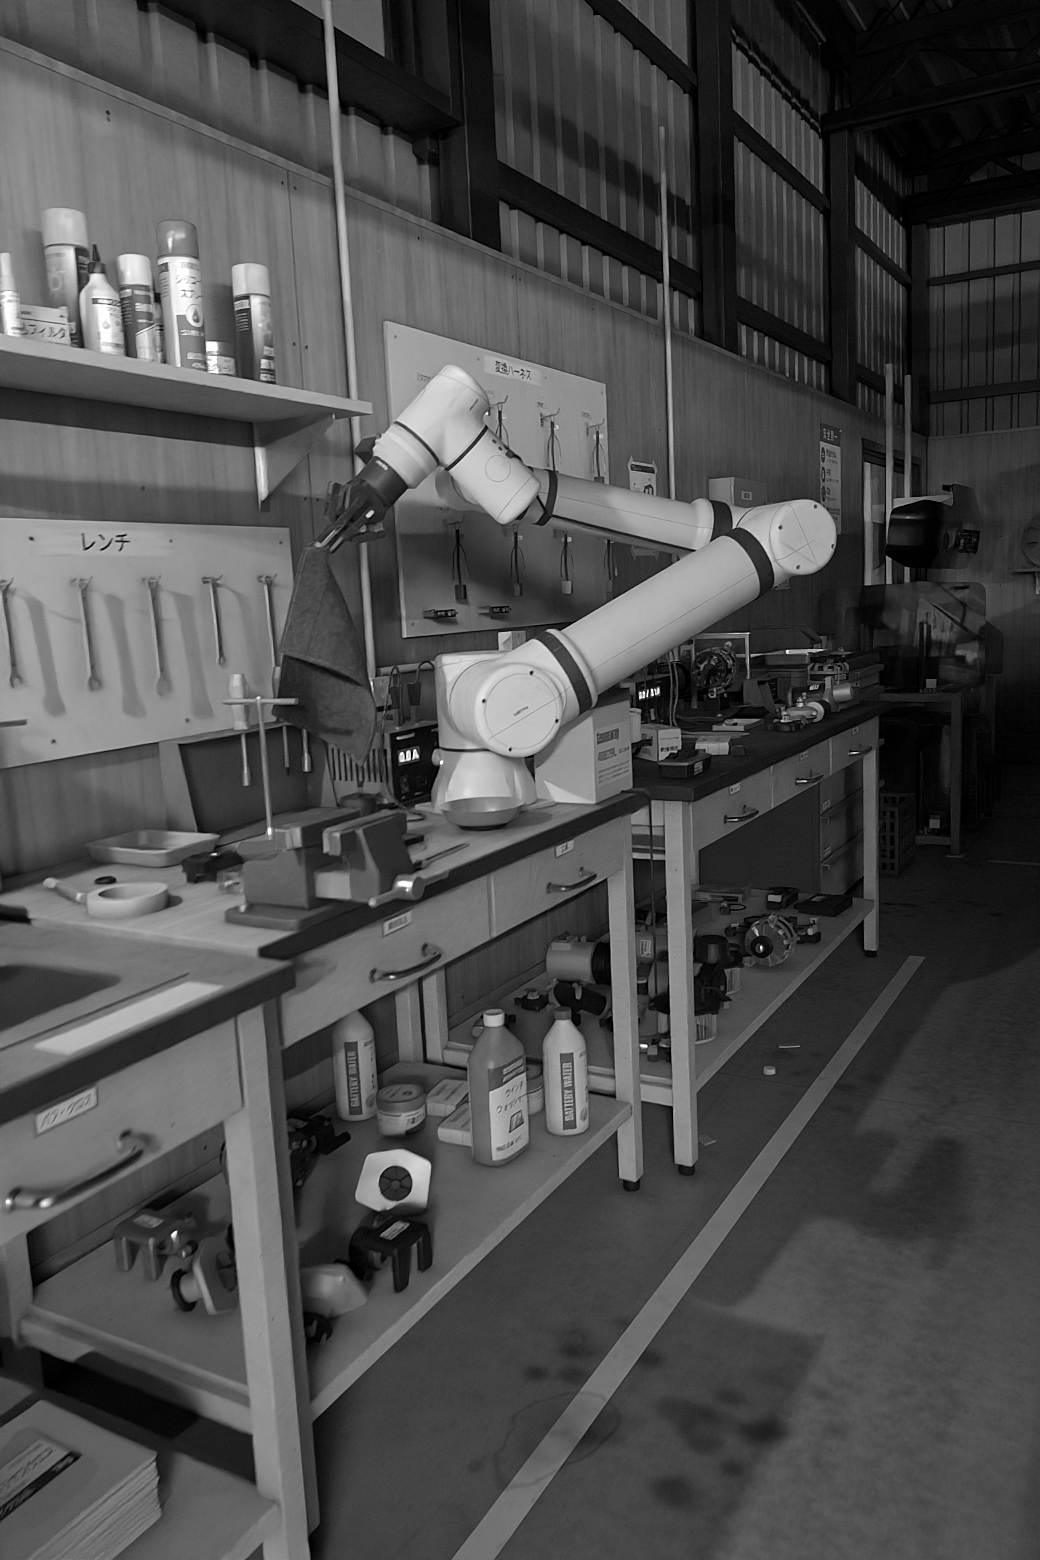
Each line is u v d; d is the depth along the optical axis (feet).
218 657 7.197
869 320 22.754
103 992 4.145
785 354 18.526
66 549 6.309
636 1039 8.078
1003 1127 8.874
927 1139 8.745
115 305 5.862
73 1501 4.313
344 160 9.109
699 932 11.957
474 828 6.693
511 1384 6.257
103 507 6.561
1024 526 24.631
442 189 9.832
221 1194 7.085
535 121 11.540
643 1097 8.475
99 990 4.170
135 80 7.268
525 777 7.285
